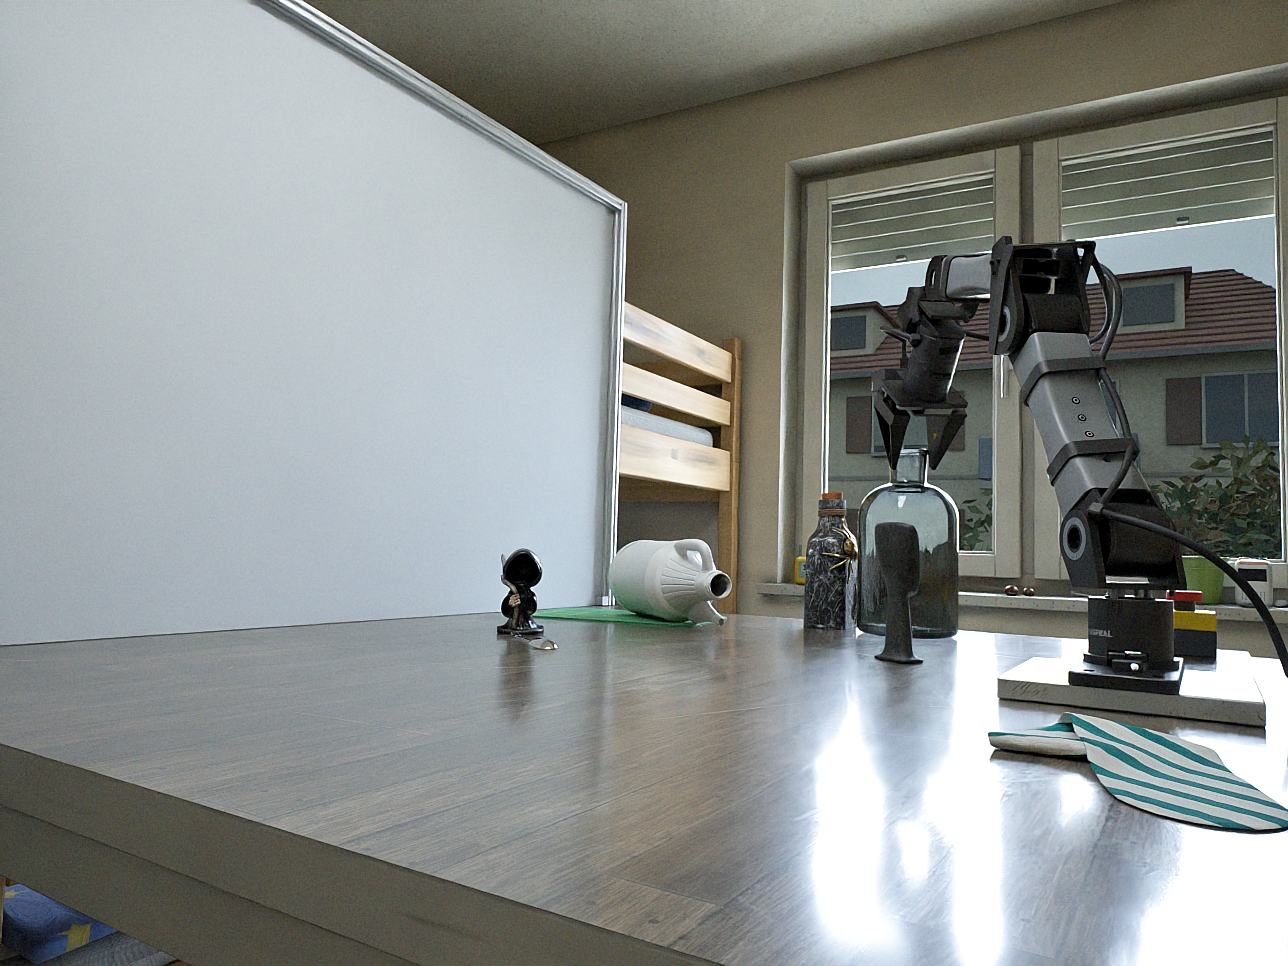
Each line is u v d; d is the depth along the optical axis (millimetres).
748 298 2775
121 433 963
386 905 317
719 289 2828
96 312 943
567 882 304
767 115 2793
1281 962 259
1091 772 485
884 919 281
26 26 890
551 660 882
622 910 282
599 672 809
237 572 1077
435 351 1360
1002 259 931
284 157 1140
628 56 2643
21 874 473
